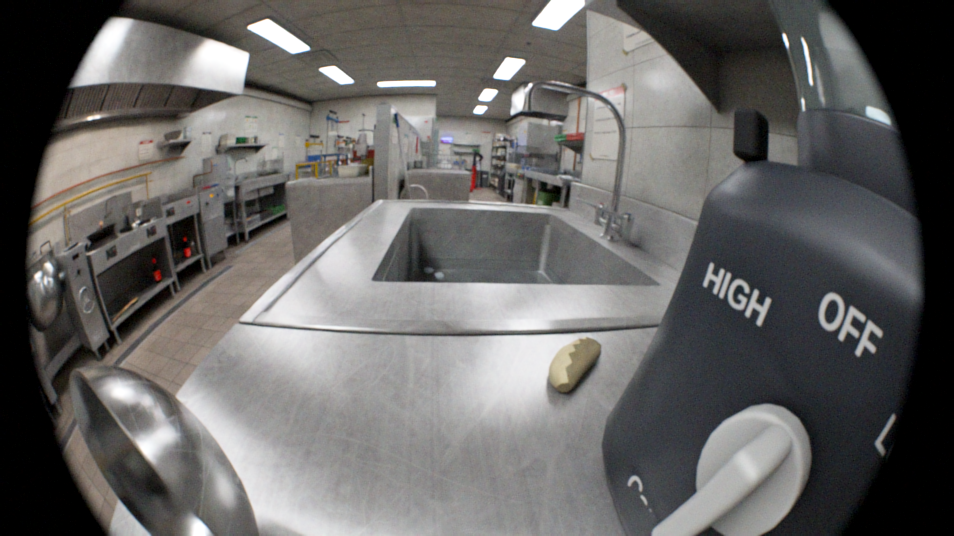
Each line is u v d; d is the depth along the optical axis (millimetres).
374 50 3113
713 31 237
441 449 149
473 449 151
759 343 53
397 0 1786
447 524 105
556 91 4795
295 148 5610
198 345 1321
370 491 116
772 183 53
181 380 1006
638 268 490
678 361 89
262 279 2349
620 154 594
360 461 133
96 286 712
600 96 534
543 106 4908
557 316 314
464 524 105
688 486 63
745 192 64
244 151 3660
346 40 2599
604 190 855
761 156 65
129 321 1233
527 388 202
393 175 2292
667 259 534
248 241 3455
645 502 80
